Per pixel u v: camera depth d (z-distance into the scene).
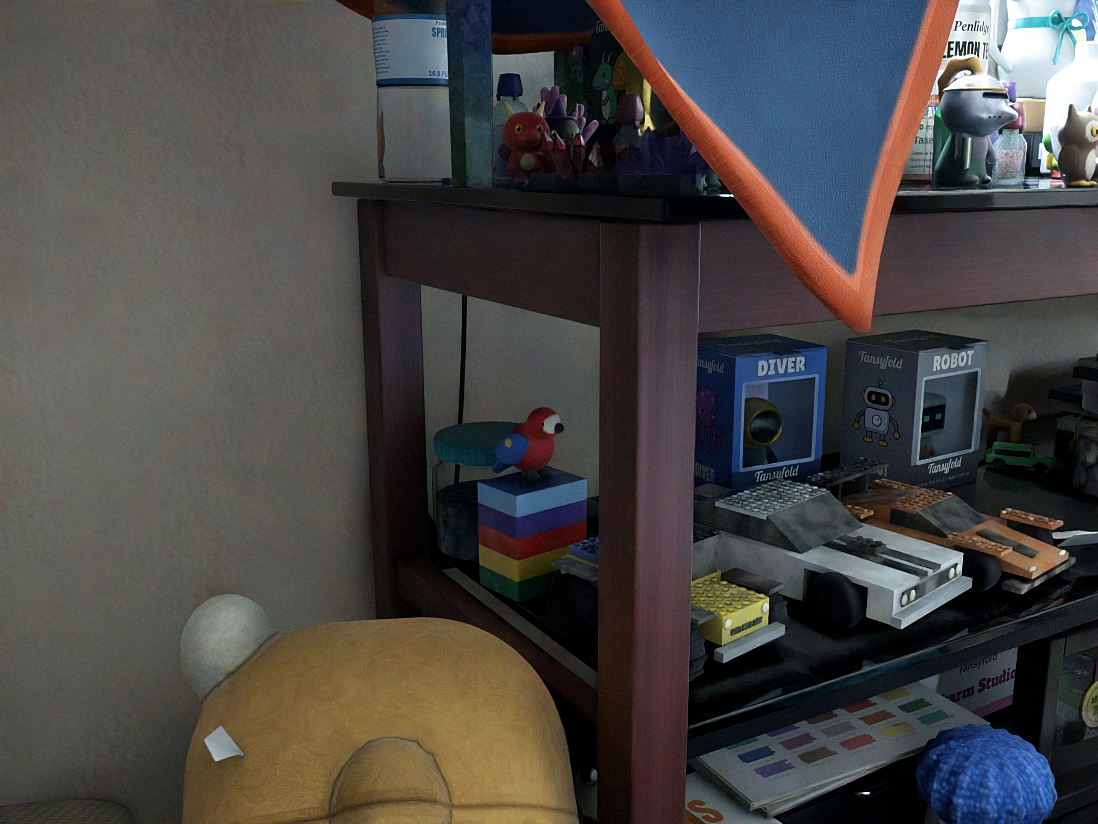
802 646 0.745
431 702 0.610
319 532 0.975
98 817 0.830
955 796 0.886
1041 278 0.722
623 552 0.599
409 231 0.829
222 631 0.644
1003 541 0.863
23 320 0.819
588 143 1.002
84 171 0.820
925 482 1.079
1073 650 0.974
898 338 1.107
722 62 0.451
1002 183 0.768
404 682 0.617
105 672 0.902
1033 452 1.153
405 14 0.802
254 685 0.620
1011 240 0.699
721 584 0.737
